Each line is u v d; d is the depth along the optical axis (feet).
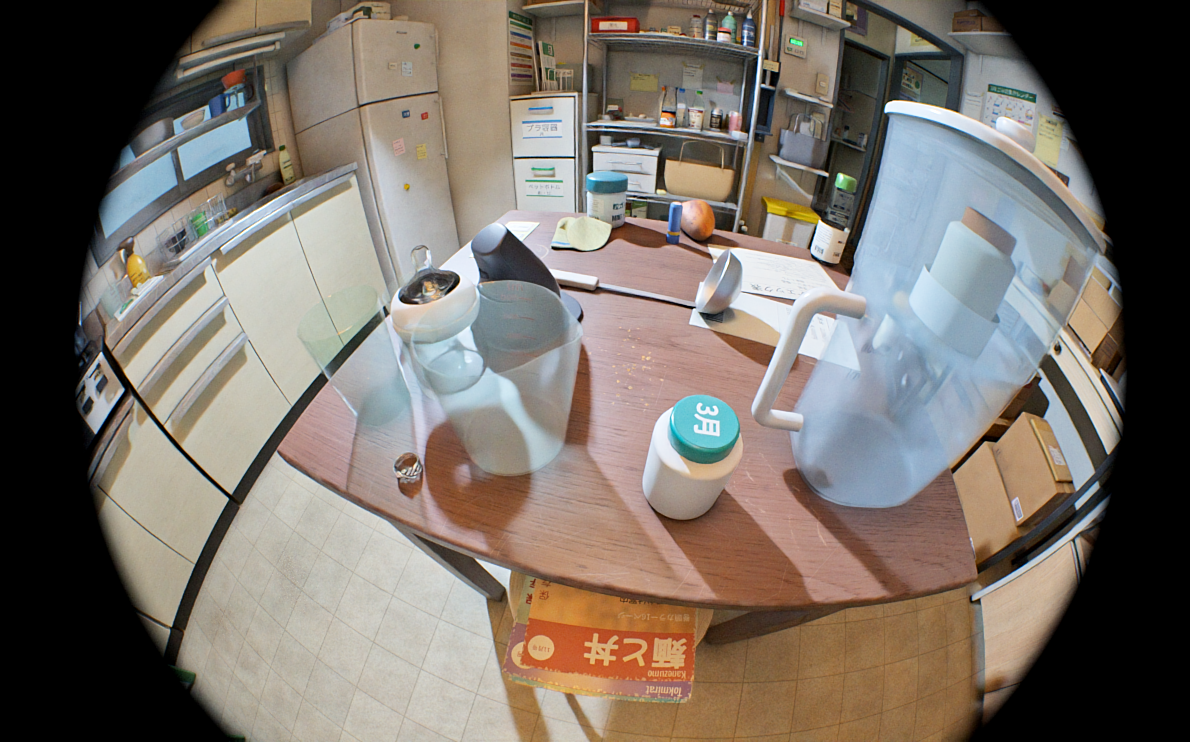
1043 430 1.516
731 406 0.950
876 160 6.700
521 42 4.142
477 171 5.439
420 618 2.147
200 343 1.912
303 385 3.525
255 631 1.516
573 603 1.066
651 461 0.660
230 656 1.150
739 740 1.430
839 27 2.931
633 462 0.820
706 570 0.621
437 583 2.406
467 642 2.063
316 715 1.168
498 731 1.526
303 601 1.961
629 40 3.918
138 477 1.015
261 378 2.821
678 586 0.599
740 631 1.610
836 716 1.378
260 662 1.299
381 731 1.290
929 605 1.871
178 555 1.309
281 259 2.855
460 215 6.108
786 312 1.313
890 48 4.309
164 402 1.461
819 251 1.683
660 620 1.017
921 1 1.769
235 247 2.159
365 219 4.108
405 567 2.464
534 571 0.626
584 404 0.951
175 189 1.697
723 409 0.617
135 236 1.198
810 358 1.110
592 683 0.898
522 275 0.995
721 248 1.738
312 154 3.583
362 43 2.440
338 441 0.810
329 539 2.503
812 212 5.264
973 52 1.751
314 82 2.738
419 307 0.760
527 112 4.400
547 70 4.280
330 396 0.932
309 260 3.300
